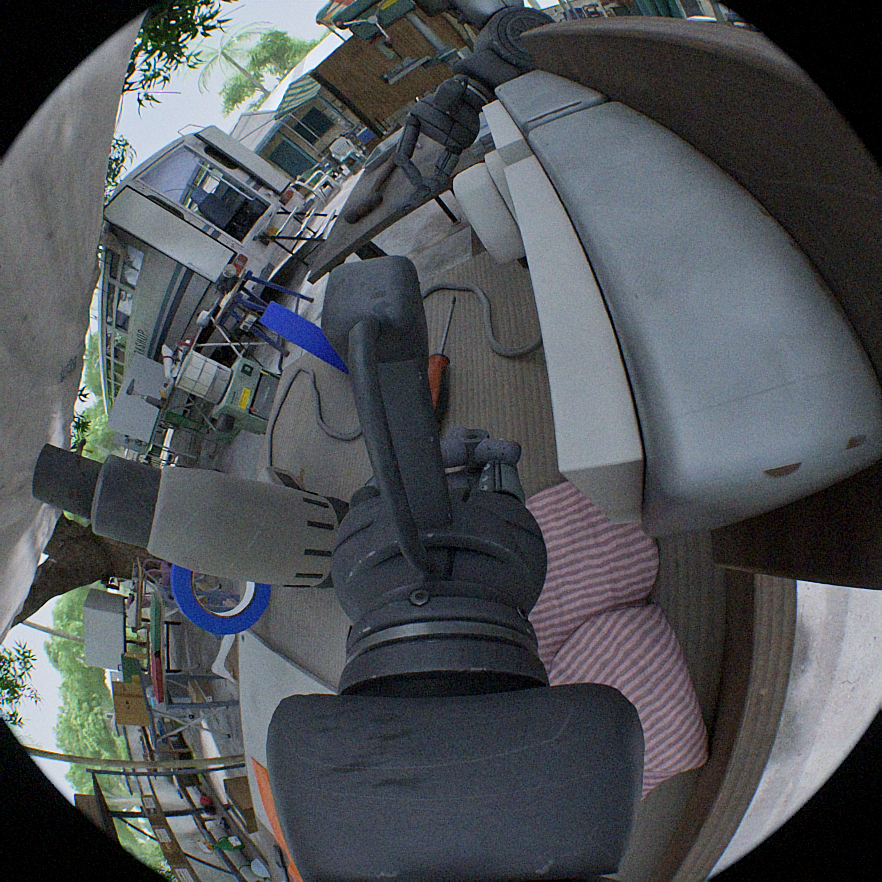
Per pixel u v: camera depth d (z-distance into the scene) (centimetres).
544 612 15.1
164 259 233.8
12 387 58.1
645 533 7.3
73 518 749.0
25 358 64.5
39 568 141.4
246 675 29.6
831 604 30.0
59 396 131.5
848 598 26.2
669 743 7.2
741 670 6.3
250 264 315.7
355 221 53.6
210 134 234.8
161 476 14.6
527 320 23.0
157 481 14.1
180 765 93.4
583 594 14.3
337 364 29.1
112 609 227.7
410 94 100.6
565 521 16.3
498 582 5.7
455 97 11.8
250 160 299.1
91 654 169.7
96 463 11.5
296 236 326.1
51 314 81.1
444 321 28.8
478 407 23.1
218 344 260.1
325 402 37.2
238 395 198.9
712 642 9.6
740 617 7.7
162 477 14.5
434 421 5.2
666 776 7.0
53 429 130.6
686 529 5.1
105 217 149.1
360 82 91.6
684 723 7.4
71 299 106.1
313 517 21.6
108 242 166.5
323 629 25.1
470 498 7.5
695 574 11.5
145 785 114.9
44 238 45.0
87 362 1351.2
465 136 17.0
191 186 318.2
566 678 12.3
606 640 12.2
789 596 5.6
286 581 20.0
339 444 32.3
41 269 53.2
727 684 7.2
